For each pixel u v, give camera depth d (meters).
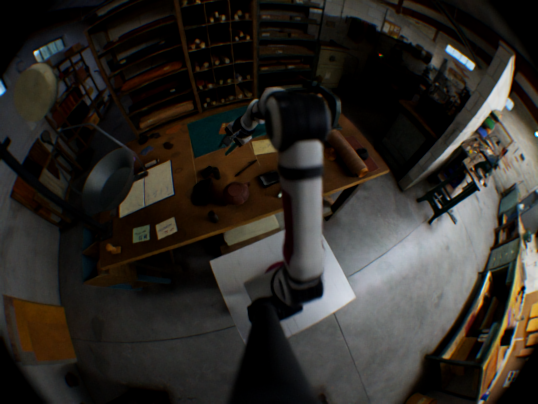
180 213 0.682
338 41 2.119
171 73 1.492
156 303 1.186
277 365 0.075
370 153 0.889
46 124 0.965
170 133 0.911
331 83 2.581
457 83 2.539
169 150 0.846
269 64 2.226
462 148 1.193
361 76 2.964
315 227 0.224
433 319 1.073
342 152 0.804
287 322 0.524
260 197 0.729
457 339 0.690
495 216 1.734
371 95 3.008
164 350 0.984
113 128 2.319
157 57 1.520
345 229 1.580
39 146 0.825
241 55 1.893
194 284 1.306
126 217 0.658
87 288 1.096
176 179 0.759
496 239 1.458
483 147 1.419
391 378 0.826
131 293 1.188
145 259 0.840
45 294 0.653
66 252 1.219
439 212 1.437
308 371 0.980
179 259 1.394
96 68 2.135
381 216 1.654
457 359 0.478
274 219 1.329
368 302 1.257
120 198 0.407
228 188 0.659
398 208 1.708
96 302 1.052
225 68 2.161
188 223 0.664
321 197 0.215
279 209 0.708
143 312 1.124
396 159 1.848
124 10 0.519
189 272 1.349
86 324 0.882
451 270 1.320
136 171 0.780
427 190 1.866
